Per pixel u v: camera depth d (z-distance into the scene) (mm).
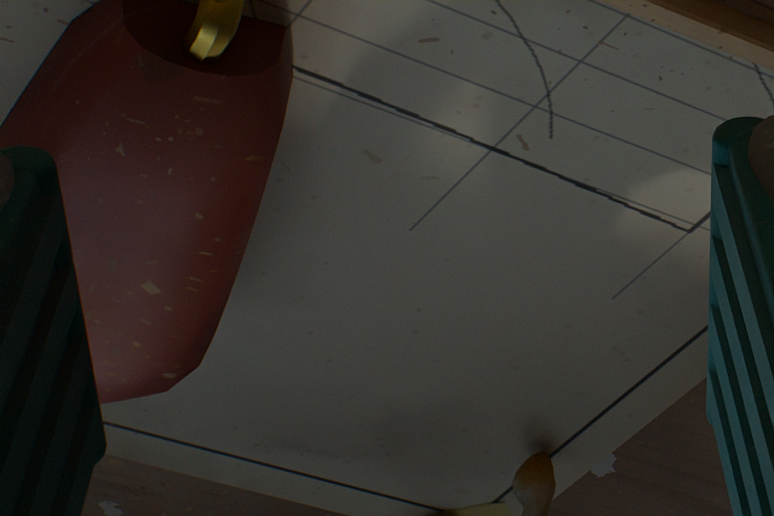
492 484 545
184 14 394
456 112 431
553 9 411
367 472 533
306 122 429
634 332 499
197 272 414
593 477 548
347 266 467
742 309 115
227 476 528
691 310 494
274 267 464
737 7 417
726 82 433
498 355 500
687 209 465
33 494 113
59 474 119
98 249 401
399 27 410
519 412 520
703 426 535
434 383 506
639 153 448
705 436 539
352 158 439
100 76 386
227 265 421
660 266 480
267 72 395
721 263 125
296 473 530
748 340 117
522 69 424
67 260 123
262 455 522
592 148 445
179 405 501
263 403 505
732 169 121
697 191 460
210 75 387
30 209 117
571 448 535
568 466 542
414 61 418
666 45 423
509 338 495
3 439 108
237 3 382
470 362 501
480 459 535
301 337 486
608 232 468
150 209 397
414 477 538
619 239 470
